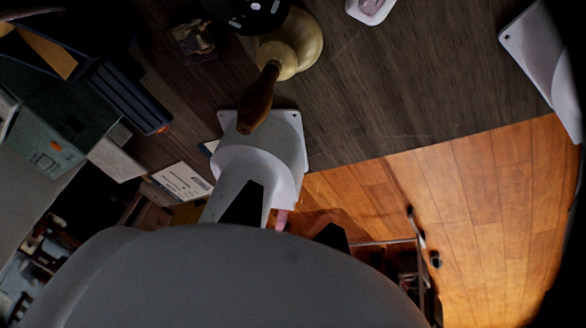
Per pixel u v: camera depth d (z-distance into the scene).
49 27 0.257
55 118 0.373
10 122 0.403
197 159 0.529
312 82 0.344
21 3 0.235
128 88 0.331
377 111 0.349
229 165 0.360
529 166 1.332
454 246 2.035
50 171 0.477
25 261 2.054
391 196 1.802
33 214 0.516
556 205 1.457
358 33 0.286
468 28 0.250
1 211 0.469
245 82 0.370
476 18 0.241
